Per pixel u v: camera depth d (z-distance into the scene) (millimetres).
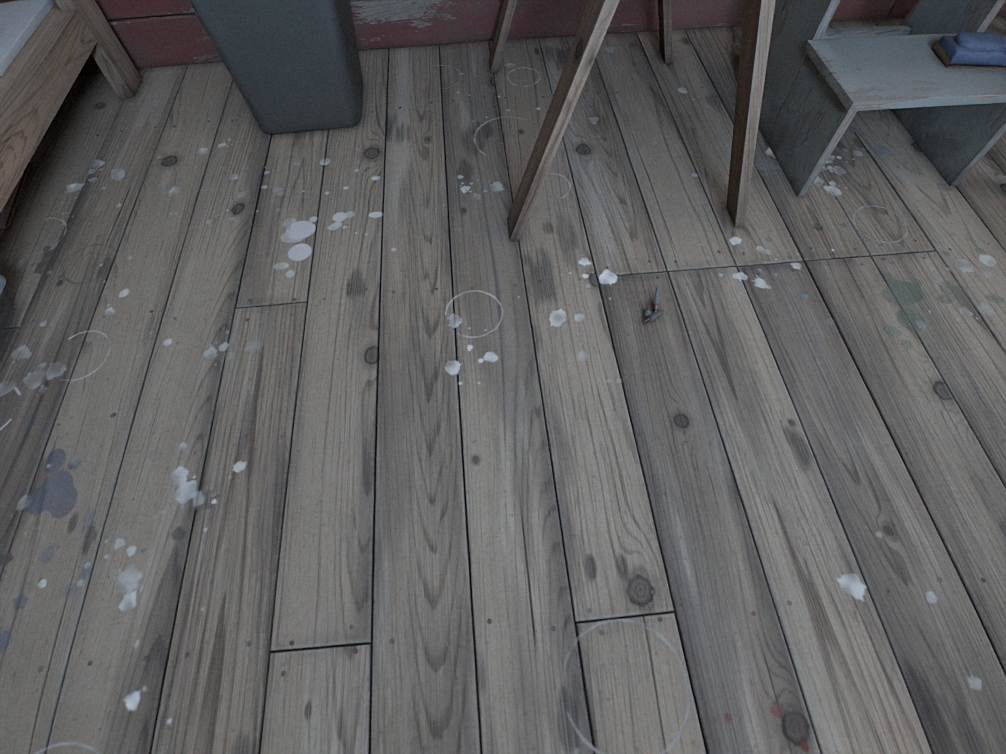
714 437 851
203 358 945
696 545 766
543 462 836
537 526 785
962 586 729
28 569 763
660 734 650
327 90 1177
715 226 1087
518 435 860
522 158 1205
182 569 761
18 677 691
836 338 944
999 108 1009
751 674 681
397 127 1272
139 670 694
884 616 713
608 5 695
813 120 1049
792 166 1133
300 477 829
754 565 750
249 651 705
